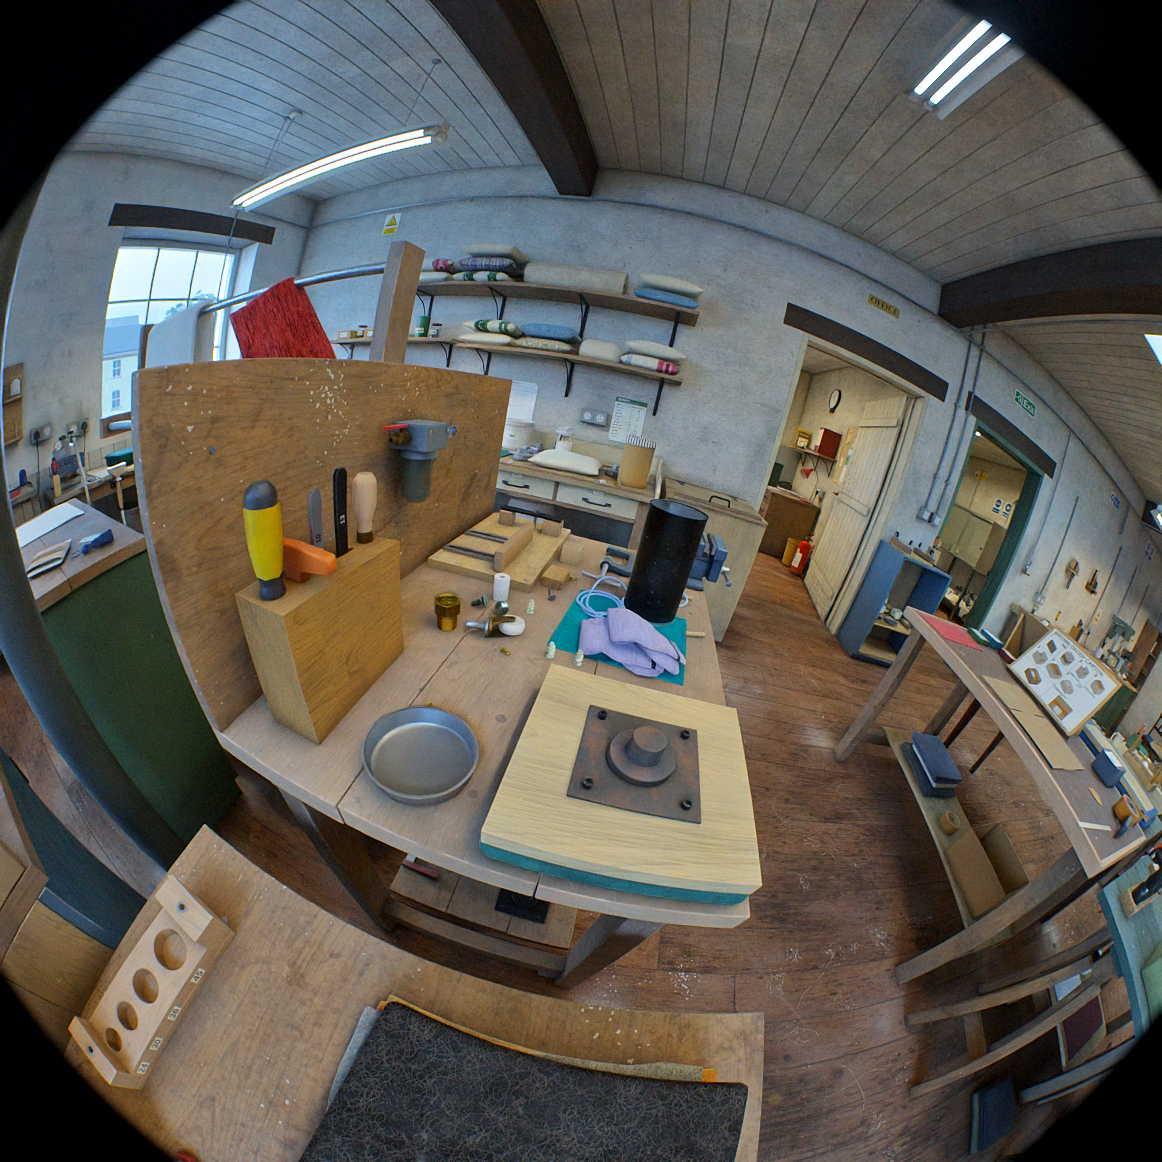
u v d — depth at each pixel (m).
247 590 0.270
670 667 0.560
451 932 0.659
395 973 0.228
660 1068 0.163
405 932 0.735
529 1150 0.078
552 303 2.168
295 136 0.754
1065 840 0.992
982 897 0.653
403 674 0.456
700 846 0.287
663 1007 0.673
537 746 0.355
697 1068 0.161
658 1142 0.089
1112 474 1.500
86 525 0.430
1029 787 1.467
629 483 2.052
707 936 0.879
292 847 0.816
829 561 3.299
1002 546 2.389
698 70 0.571
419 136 0.784
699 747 0.393
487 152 1.453
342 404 0.375
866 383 3.284
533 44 0.420
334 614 0.328
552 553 0.836
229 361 0.203
